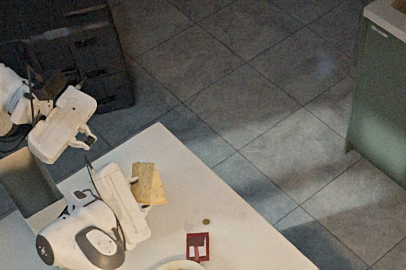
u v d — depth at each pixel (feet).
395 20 7.362
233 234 5.693
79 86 4.536
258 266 5.508
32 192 5.577
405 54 7.497
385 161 9.276
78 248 3.813
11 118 4.129
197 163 6.150
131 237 4.363
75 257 3.797
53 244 3.744
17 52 9.027
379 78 8.171
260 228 5.724
